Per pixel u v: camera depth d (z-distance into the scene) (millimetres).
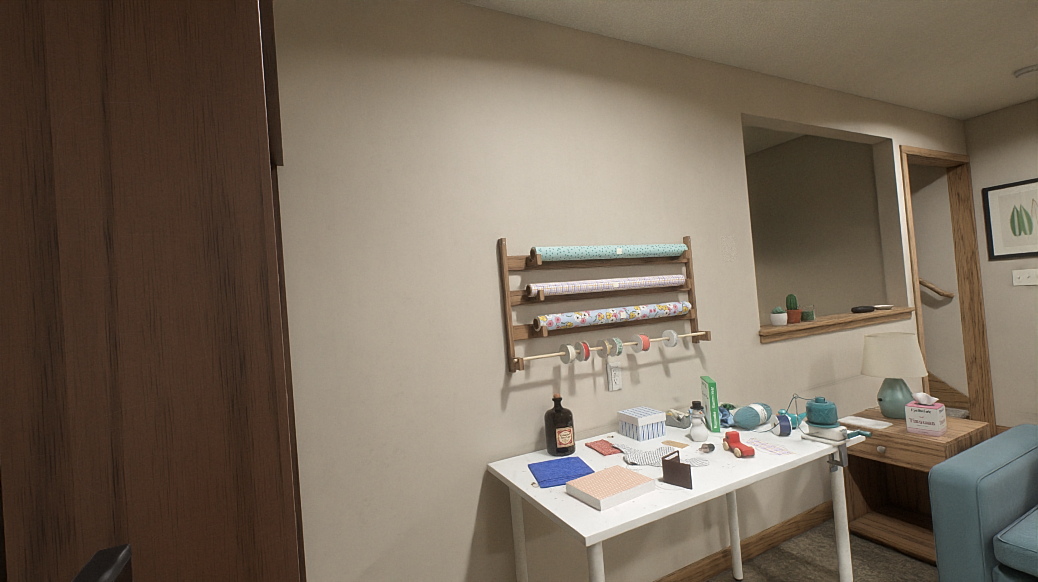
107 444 530
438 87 1601
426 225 1555
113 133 548
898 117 3035
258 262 609
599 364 1846
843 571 1599
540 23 1806
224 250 592
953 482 1586
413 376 1509
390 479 1459
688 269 2072
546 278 1756
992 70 2618
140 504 541
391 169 1512
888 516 2332
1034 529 1502
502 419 1643
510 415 1658
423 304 1536
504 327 1666
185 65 584
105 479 528
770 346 2327
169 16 579
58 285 519
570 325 1694
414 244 1533
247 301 601
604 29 1902
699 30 1967
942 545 1622
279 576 601
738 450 1454
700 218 2150
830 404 1528
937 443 1924
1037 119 3137
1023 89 2948
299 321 1365
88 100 539
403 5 1560
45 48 524
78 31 538
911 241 2998
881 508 2417
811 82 2583
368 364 1447
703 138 2187
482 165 1661
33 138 516
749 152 3875
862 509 2362
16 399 498
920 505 2355
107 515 527
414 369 1511
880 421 2231
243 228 603
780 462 1394
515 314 1689
